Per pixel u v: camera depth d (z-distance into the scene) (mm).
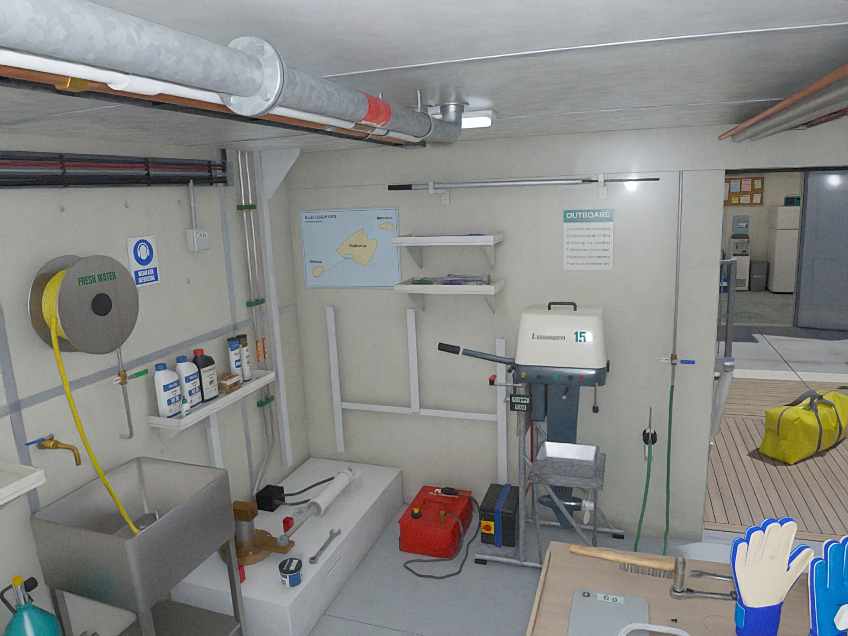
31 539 1943
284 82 834
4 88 1195
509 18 913
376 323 3395
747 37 1062
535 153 2918
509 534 2970
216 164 2790
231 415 2980
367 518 3069
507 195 3005
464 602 2674
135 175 2331
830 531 3039
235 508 2658
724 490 3536
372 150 3191
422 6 837
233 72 764
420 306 3220
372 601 2707
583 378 2659
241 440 3063
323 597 2627
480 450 3345
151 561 1815
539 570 2879
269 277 3187
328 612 2642
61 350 1977
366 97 1157
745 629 1205
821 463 3794
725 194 10169
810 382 5353
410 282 3209
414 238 2929
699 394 2894
